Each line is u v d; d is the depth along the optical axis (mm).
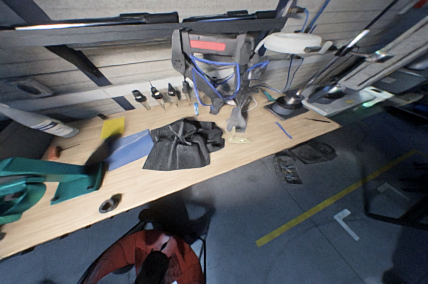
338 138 1514
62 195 327
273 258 799
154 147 448
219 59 595
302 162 1287
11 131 395
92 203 325
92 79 474
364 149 1396
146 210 922
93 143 470
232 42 280
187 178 371
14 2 272
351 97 737
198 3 382
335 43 746
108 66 456
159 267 494
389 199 1035
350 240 857
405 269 761
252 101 667
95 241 865
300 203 1020
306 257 801
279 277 743
